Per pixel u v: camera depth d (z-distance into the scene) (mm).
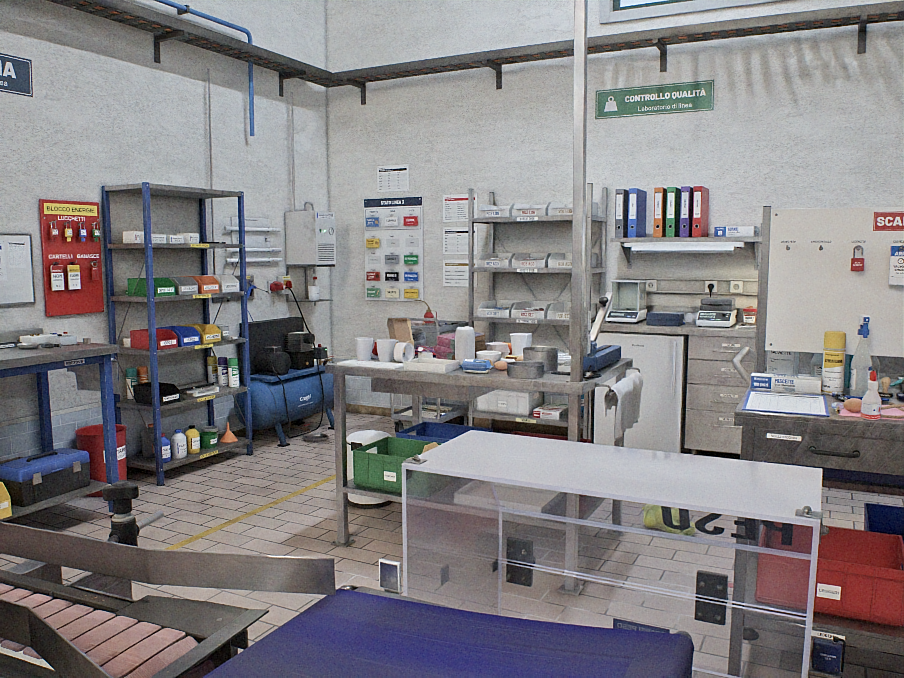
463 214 5709
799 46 4531
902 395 2238
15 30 3768
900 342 2288
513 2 5346
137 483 4378
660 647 756
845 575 2071
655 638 777
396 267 6020
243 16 5251
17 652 836
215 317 5039
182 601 964
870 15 4161
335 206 6244
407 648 814
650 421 4631
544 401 5564
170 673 788
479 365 3057
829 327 2378
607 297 3339
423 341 3880
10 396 3867
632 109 5043
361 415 6264
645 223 5048
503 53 5163
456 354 3252
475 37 5510
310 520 3774
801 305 2410
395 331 3832
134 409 4591
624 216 4881
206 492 4217
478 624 858
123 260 4469
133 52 4439
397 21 5793
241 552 3359
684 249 4663
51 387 4081
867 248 2303
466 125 5620
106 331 4387
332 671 773
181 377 4930
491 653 788
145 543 3454
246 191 5388
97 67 4223
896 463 1921
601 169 5188
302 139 5921
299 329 5788
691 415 4513
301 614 911
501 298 5642
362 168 6083
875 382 1937
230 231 5266
